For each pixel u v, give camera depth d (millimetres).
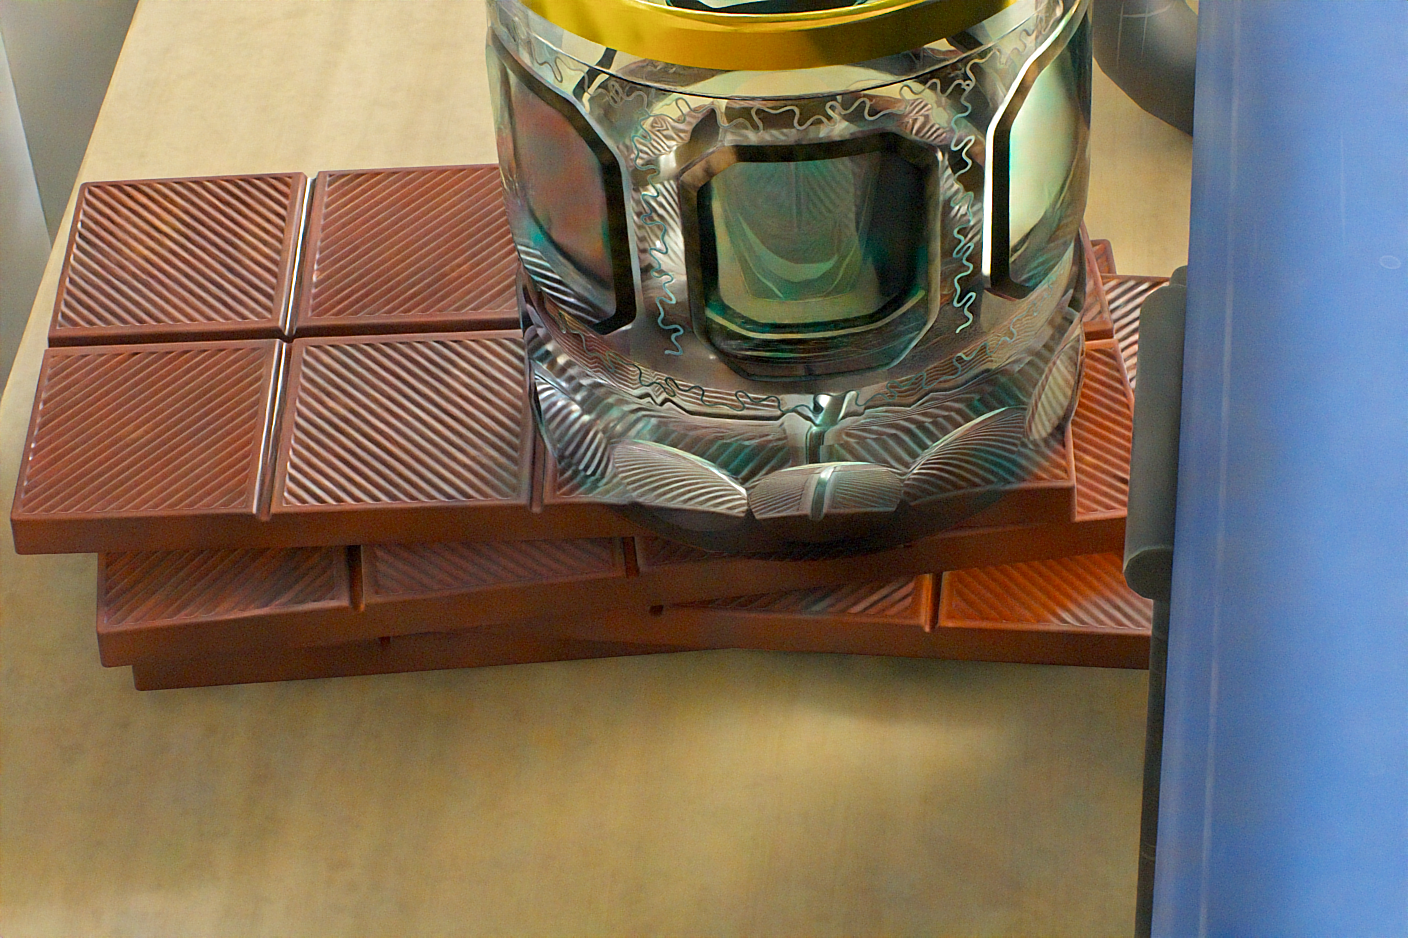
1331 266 301
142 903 488
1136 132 592
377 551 505
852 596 503
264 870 491
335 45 623
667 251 455
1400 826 257
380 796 499
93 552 508
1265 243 307
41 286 583
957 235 456
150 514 503
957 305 466
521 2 439
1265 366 296
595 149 447
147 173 601
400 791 500
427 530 504
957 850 486
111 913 487
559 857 490
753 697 508
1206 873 265
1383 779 260
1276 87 322
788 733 503
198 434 515
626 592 501
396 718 510
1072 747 498
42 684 519
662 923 480
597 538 504
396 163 599
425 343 525
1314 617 273
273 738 508
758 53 425
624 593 501
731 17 423
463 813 496
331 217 547
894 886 482
